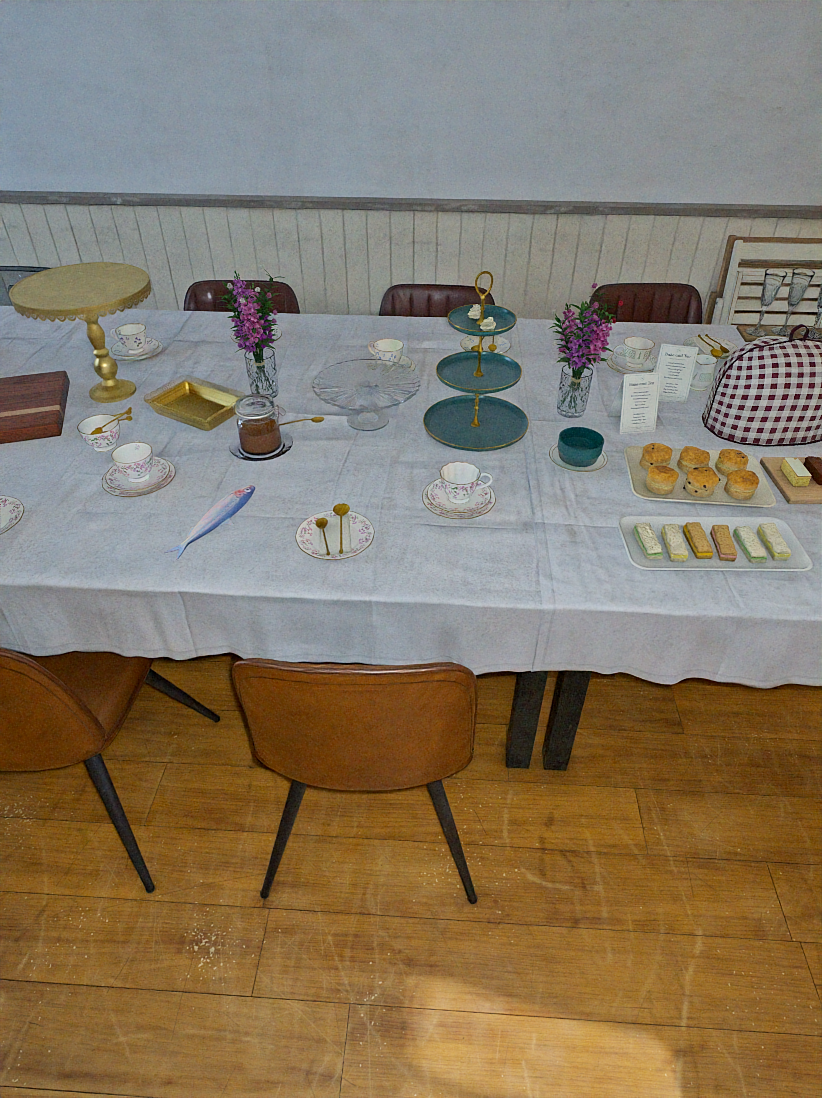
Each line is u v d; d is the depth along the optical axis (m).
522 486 1.610
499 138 2.637
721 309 2.827
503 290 2.960
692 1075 1.379
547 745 1.841
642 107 2.547
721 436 1.769
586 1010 1.464
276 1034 1.430
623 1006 1.469
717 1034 1.432
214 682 2.120
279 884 1.660
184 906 1.621
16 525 1.497
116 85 2.601
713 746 1.952
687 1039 1.425
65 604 1.401
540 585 1.355
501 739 1.968
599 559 1.416
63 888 1.652
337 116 2.623
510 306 3.000
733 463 1.601
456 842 1.566
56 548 1.438
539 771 1.891
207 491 1.593
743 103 2.521
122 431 1.792
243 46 2.500
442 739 1.275
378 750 1.263
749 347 1.695
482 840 1.744
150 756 1.924
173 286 3.033
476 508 1.507
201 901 1.630
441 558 1.418
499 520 1.514
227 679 2.128
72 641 1.472
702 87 2.498
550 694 2.088
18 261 3.001
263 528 1.491
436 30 2.438
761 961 1.536
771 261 2.819
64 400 1.877
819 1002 1.476
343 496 1.580
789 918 1.604
